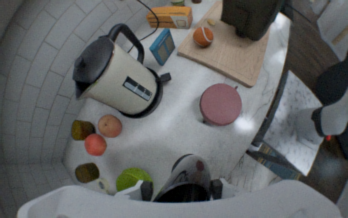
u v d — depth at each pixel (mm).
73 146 419
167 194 123
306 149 304
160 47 312
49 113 293
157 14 357
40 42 148
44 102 257
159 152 339
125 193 80
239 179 279
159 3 429
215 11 368
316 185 650
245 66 309
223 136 312
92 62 164
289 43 1119
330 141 708
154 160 337
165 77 331
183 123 340
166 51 350
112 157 367
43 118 271
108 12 288
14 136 140
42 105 252
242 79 306
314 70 955
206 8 405
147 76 290
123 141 368
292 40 1109
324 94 709
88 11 226
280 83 463
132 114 349
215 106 276
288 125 351
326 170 629
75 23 219
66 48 247
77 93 181
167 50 352
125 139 367
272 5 128
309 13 1008
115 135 332
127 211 51
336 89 467
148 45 417
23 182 125
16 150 147
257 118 299
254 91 313
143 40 429
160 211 54
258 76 317
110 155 370
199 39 301
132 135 365
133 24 417
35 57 157
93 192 63
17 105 143
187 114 342
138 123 367
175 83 366
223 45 335
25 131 194
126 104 269
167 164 328
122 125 378
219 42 339
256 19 196
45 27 135
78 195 53
